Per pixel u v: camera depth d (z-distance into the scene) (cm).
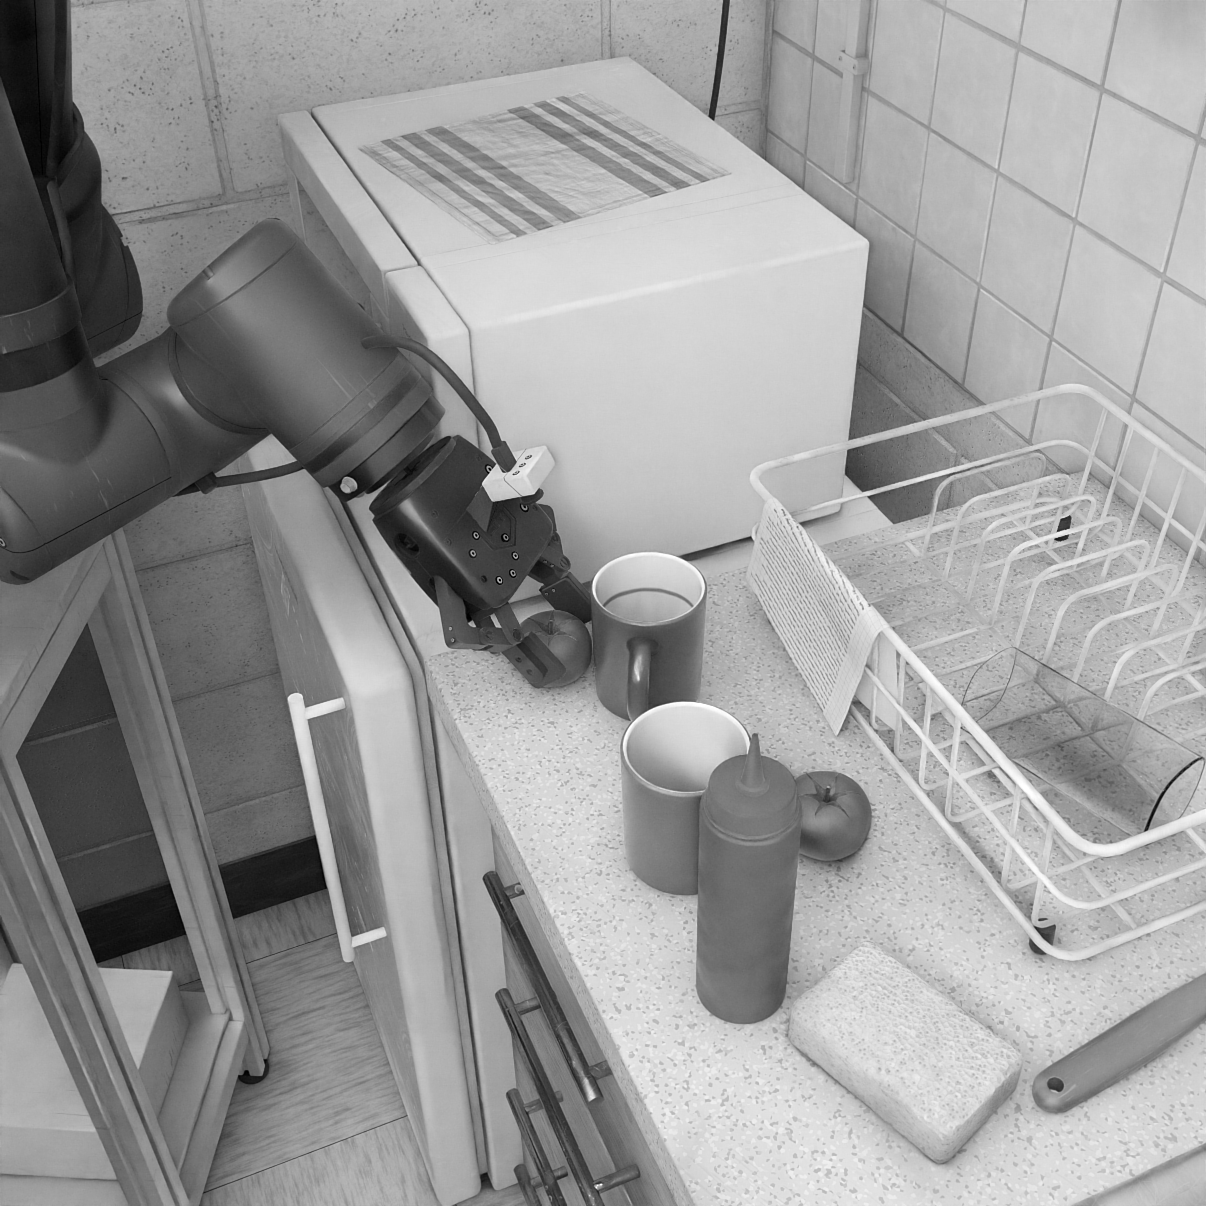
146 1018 159.8
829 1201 74.5
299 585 127.7
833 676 98.2
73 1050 130.2
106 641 134.6
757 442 118.3
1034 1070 80.2
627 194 117.8
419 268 108.8
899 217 142.0
